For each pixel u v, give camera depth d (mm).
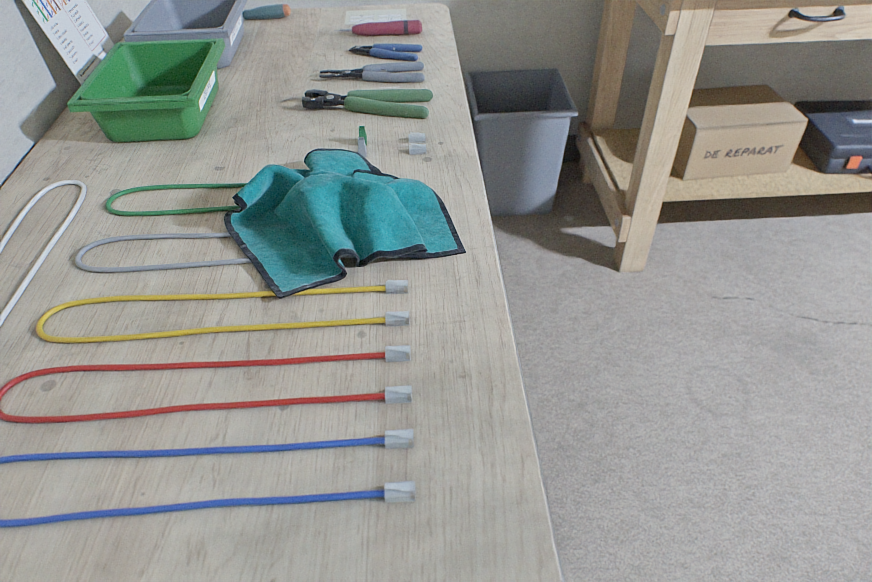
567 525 1221
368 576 426
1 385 553
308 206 664
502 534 446
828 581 1135
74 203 758
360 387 545
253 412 527
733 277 1738
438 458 492
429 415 522
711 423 1388
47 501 471
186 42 943
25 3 849
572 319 1630
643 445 1350
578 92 2013
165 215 737
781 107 1702
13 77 841
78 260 671
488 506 461
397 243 661
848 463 1309
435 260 668
